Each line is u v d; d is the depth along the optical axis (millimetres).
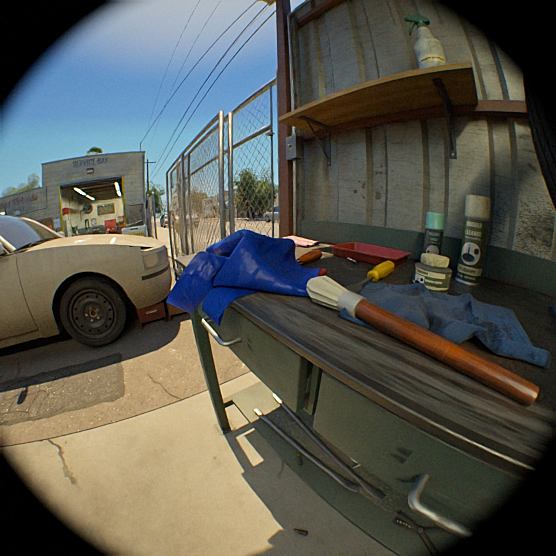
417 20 231
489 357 143
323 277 288
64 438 571
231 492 562
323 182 903
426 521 251
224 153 1353
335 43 578
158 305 1825
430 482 117
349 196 812
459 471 95
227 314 428
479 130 347
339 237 794
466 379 127
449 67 221
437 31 267
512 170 316
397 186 638
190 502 493
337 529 396
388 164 639
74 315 1238
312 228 896
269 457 735
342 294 251
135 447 683
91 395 914
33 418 574
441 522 69
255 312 278
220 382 1205
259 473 656
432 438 122
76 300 1259
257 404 814
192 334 1727
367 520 316
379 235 657
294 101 790
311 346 204
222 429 861
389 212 691
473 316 199
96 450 593
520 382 83
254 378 1251
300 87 772
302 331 231
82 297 1268
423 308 250
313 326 241
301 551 328
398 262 486
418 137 516
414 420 112
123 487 472
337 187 871
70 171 5665
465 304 254
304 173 974
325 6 474
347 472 485
